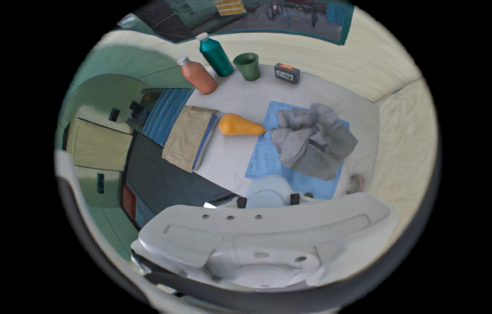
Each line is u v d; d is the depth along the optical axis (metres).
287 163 0.325
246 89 0.396
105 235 0.602
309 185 0.310
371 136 0.277
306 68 0.456
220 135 0.389
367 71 0.239
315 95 0.340
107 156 1.262
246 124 0.327
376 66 0.174
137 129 1.218
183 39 0.352
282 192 0.149
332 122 0.296
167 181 1.463
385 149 0.298
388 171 0.249
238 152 0.368
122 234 1.013
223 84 0.423
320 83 0.341
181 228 0.076
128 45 0.240
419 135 0.092
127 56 0.390
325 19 0.108
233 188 0.355
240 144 0.370
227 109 0.399
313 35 0.211
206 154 0.391
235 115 0.327
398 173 0.187
